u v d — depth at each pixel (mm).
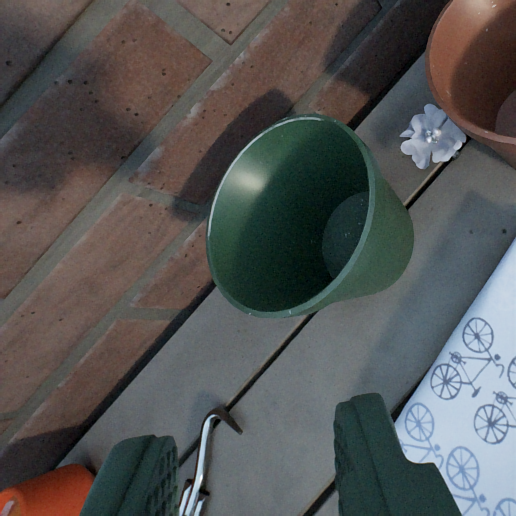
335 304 300
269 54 279
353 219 319
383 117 349
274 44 277
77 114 225
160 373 347
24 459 351
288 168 283
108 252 289
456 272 270
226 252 244
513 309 231
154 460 73
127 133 249
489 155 292
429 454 224
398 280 286
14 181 224
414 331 267
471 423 220
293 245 296
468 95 259
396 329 273
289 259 285
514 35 262
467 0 232
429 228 291
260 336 318
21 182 226
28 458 353
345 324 290
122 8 212
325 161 287
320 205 318
